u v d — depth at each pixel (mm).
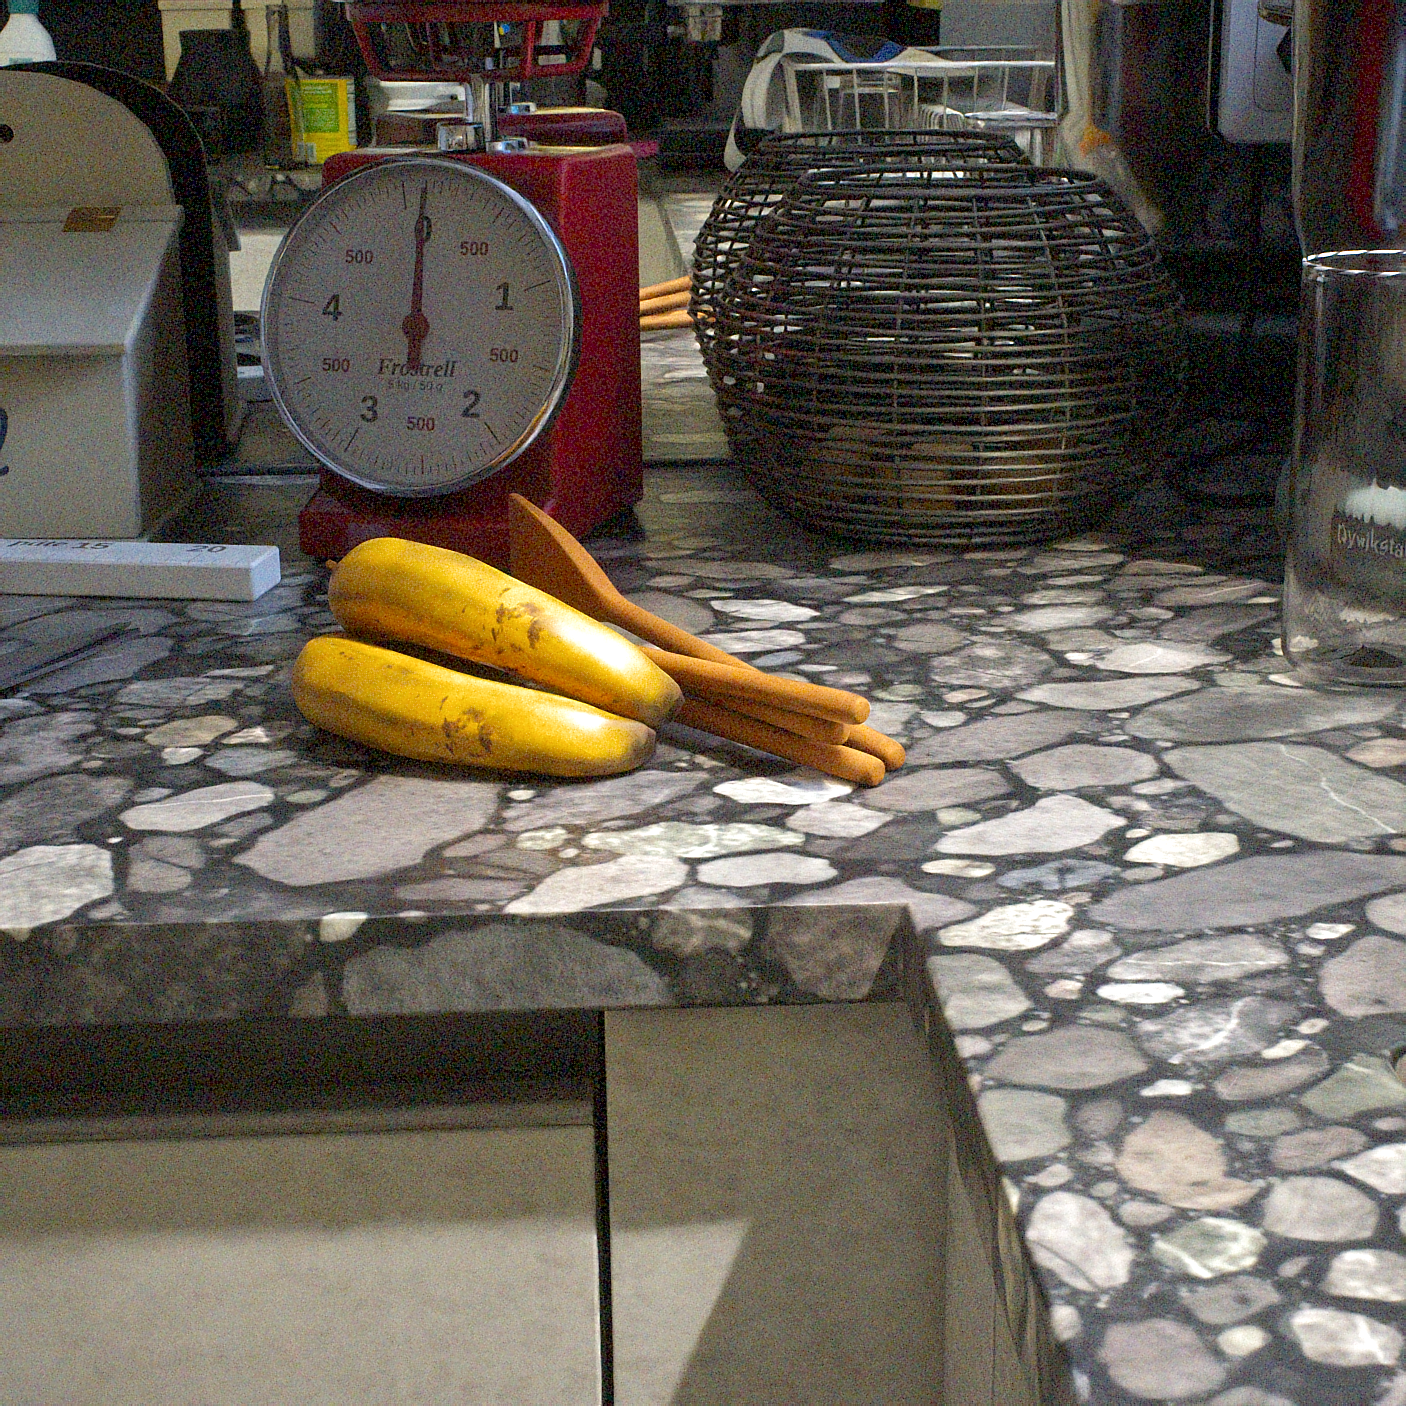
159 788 791
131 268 1106
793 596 1015
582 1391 746
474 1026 760
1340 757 808
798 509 1108
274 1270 729
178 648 950
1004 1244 533
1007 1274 530
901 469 1103
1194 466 1240
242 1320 733
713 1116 723
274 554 1036
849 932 692
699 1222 732
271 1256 728
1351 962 646
